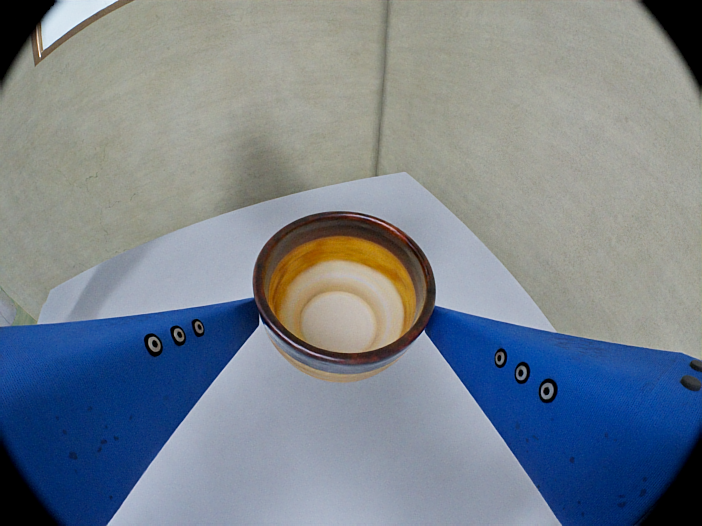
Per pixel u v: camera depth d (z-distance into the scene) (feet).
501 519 0.481
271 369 1.032
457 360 0.213
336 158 3.190
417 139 2.473
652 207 0.549
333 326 0.409
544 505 0.456
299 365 0.259
